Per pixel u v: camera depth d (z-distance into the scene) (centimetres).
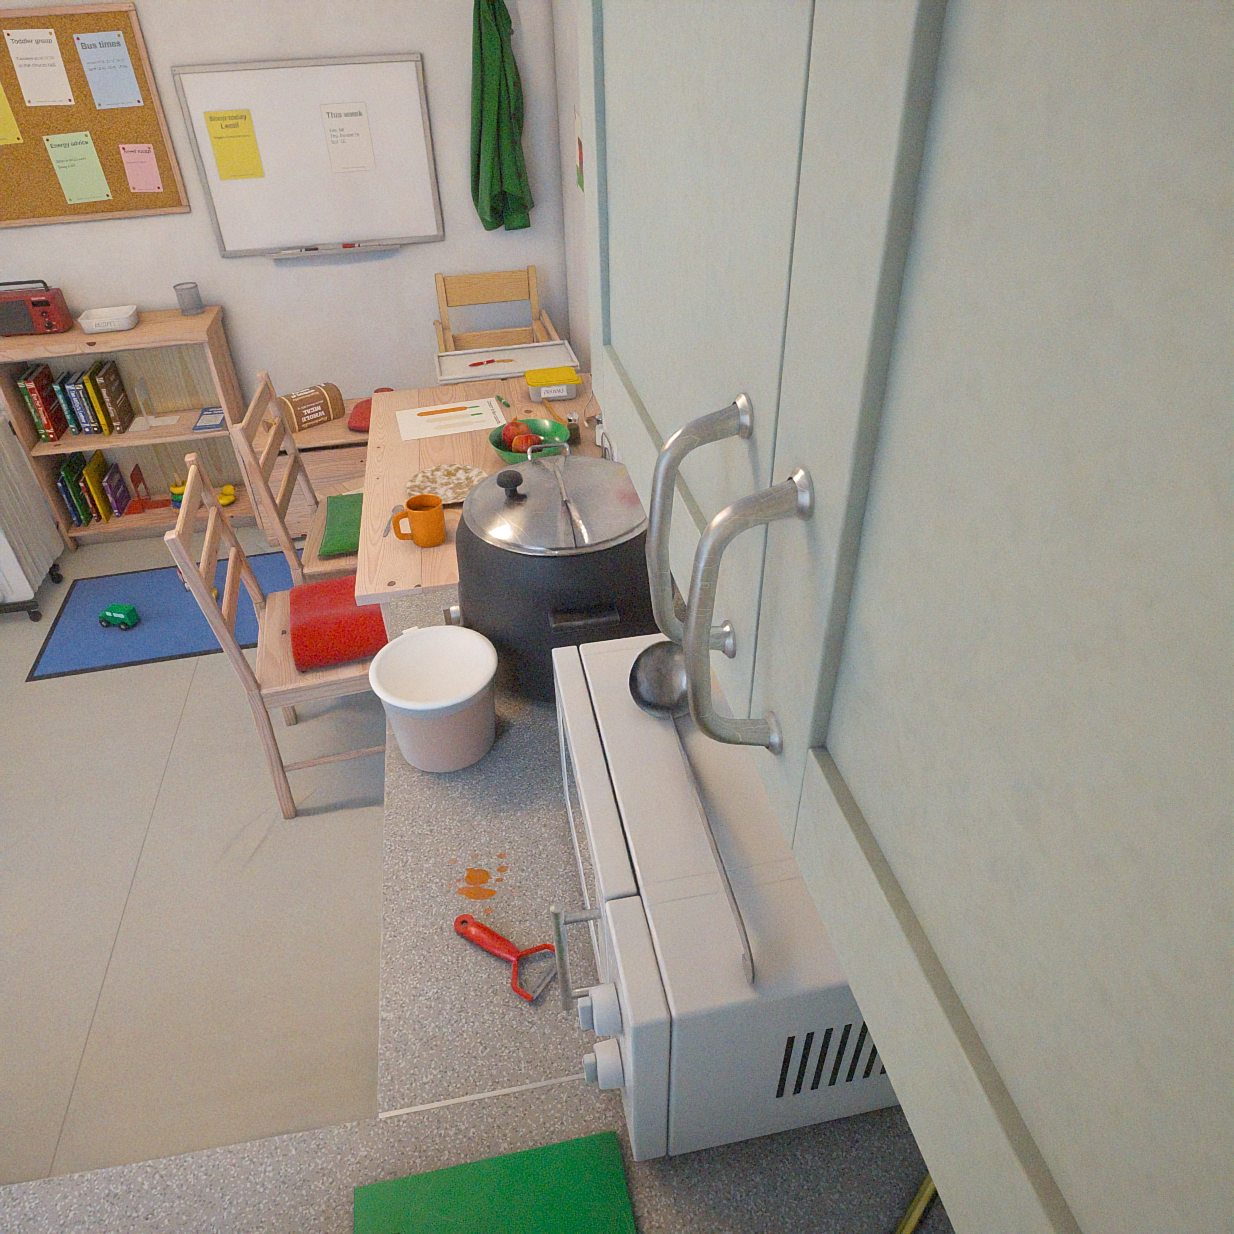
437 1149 80.6
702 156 43.1
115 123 281.4
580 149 267.3
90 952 198.5
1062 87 17.9
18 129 276.9
